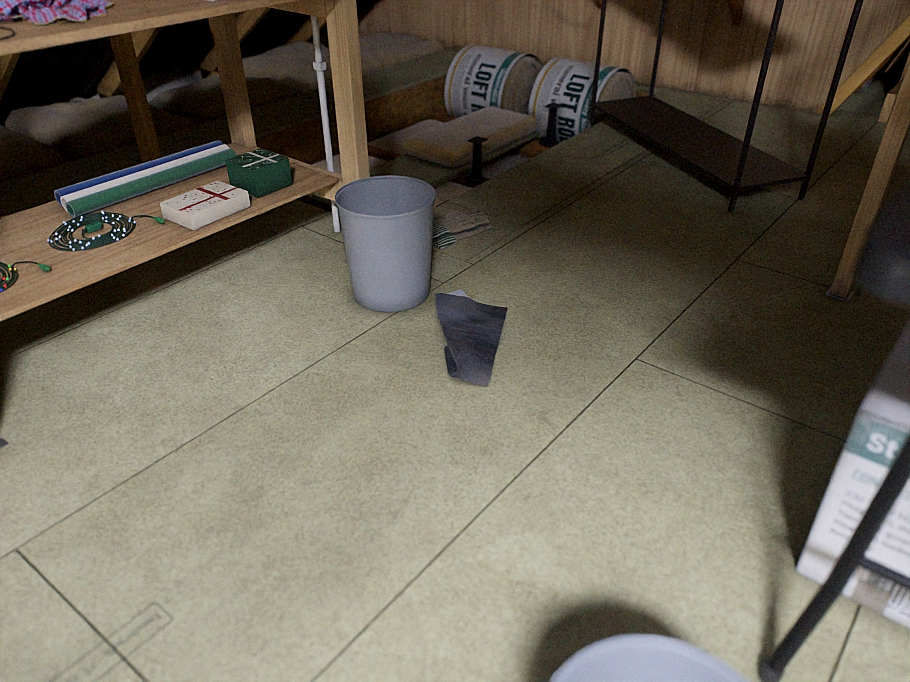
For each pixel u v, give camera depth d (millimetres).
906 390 1098
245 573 1269
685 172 2757
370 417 1605
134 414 1620
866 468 1097
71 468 1484
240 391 1684
